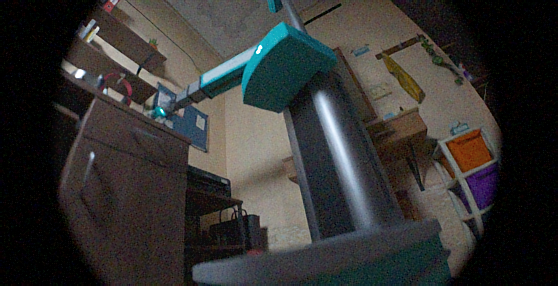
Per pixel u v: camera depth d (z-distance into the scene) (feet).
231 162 6.248
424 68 4.386
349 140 2.046
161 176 2.124
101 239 1.366
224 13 7.432
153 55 4.413
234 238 4.140
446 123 3.725
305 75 2.517
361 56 5.427
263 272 0.735
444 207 3.222
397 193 2.817
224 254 4.086
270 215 4.874
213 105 6.925
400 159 3.923
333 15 6.701
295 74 2.479
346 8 6.531
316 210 2.138
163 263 1.750
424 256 1.207
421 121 3.026
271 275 0.717
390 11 5.546
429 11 8.196
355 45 5.687
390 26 5.335
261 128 6.200
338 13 6.620
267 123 6.159
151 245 1.725
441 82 4.065
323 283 0.744
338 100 2.362
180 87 5.709
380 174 1.968
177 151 2.462
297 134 2.653
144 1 5.437
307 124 2.508
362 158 1.949
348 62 5.567
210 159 5.734
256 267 0.760
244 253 3.550
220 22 7.713
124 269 1.422
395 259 1.038
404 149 3.499
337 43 6.067
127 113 2.024
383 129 3.294
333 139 2.114
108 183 1.595
